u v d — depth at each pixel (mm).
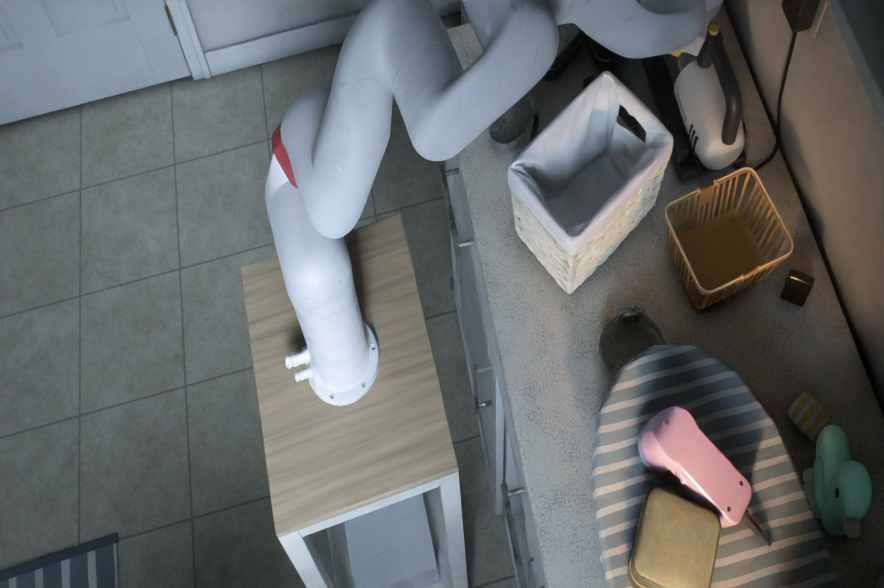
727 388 1218
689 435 1124
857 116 1274
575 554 1254
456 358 2385
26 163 2730
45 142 2758
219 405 2371
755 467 1172
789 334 1367
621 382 1231
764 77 1549
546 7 943
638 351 1371
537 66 956
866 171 1274
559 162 1416
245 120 2745
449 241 2530
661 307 1398
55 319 2506
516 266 1443
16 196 2683
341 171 1053
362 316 1470
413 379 1420
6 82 2665
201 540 2229
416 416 1394
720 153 1420
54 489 2305
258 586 2175
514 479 1926
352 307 1274
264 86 2794
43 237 2619
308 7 2724
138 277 2545
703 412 1207
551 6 1000
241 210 2614
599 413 1218
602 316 1398
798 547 1128
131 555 2224
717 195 1407
